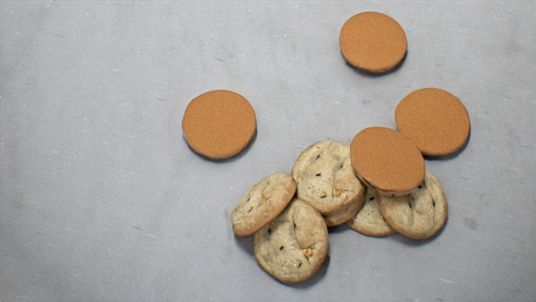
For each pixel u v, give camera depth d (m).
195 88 1.210
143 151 1.157
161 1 1.295
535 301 1.050
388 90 1.209
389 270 1.068
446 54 1.242
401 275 1.065
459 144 1.139
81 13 1.282
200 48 1.248
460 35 1.261
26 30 1.266
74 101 1.199
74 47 1.249
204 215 1.107
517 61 1.236
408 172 1.062
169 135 1.170
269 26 1.269
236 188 1.127
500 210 1.112
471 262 1.075
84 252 1.082
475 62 1.235
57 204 1.116
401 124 1.152
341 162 1.083
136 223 1.101
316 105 1.195
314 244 1.035
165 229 1.097
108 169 1.143
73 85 1.214
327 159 1.085
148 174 1.138
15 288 1.059
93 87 1.212
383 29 1.237
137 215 1.107
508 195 1.123
